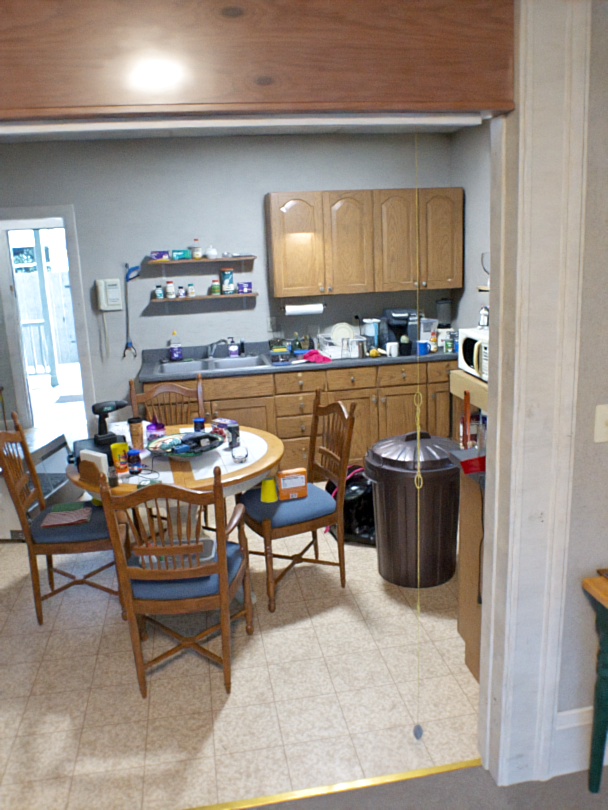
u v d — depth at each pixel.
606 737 2.064
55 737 2.484
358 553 3.895
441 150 5.247
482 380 3.866
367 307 5.427
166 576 2.538
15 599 3.517
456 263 5.142
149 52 1.542
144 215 4.975
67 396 8.454
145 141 4.860
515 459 1.907
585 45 1.663
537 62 1.665
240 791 2.205
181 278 5.124
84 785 2.248
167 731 2.503
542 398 1.877
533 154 1.716
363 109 1.648
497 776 2.174
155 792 2.211
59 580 3.710
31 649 3.060
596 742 2.068
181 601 2.592
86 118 1.583
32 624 3.271
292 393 4.857
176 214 5.013
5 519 4.180
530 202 1.740
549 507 1.960
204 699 2.679
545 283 1.802
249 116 1.647
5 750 2.420
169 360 5.226
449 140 5.240
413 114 1.714
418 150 5.216
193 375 4.670
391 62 1.641
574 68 1.676
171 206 4.994
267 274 5.230
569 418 1.890
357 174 5.177
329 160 5.117
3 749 2.425
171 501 2.977
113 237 4.971
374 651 2.952
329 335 5.425
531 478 1.928
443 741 2.391
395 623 3.163
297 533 3.266
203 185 5.000
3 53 1.489
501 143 1.780
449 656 2.889
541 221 1.761
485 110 1.710
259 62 1.589
